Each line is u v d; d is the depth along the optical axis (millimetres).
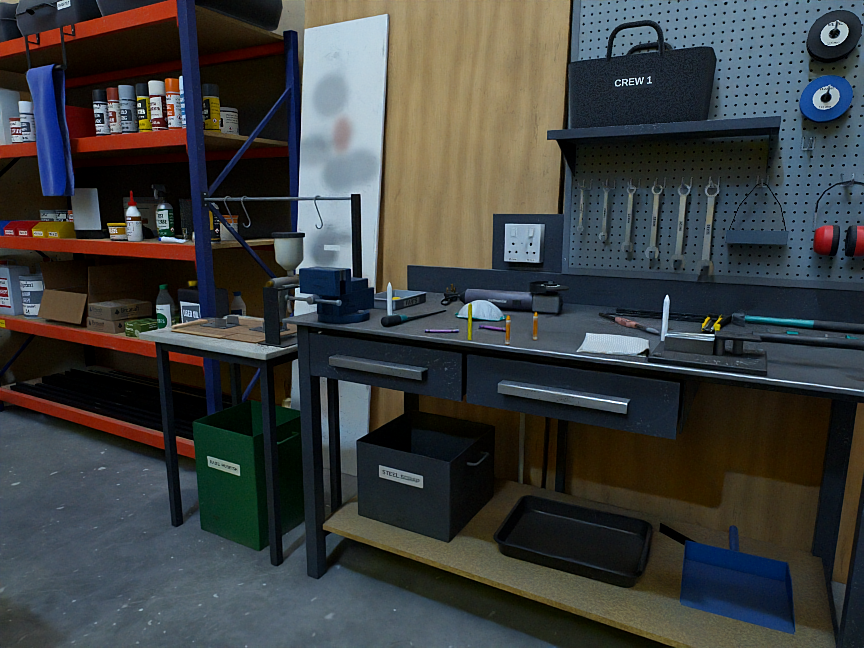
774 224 1678
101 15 2534
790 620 1436
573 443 2247
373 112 2457
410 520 1824
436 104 2355
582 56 1855
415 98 2397
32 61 3052
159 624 1676
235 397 2382
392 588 1837
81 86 3465
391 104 2455
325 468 2680
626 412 1265
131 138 2422
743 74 1655
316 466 1817
